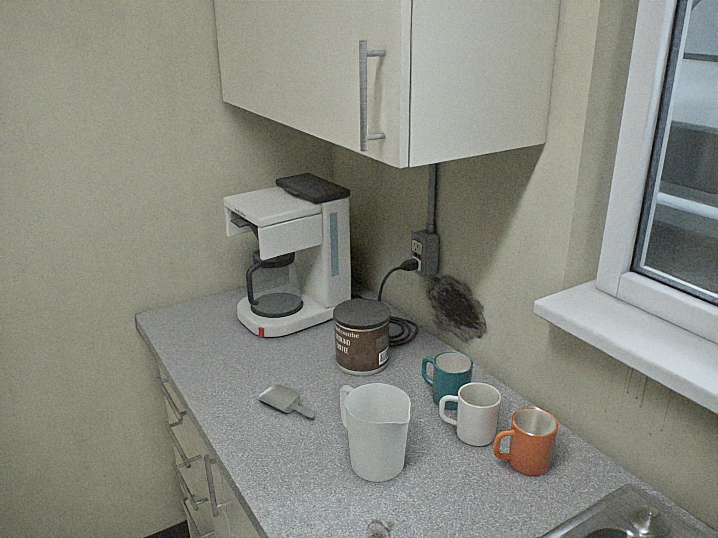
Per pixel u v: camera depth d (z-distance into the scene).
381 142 1.011
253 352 1.503
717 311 0.998
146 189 1.601
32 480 1.715
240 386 1.375
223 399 1.331
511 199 1.254
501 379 1.413
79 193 1.517
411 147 0.981
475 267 1.402
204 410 1.297
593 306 1.125
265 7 1.264
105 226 1.579
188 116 1.592
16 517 1.728
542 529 0.999
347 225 1.559
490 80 1.017
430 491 1.081
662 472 1.081
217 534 1.608
